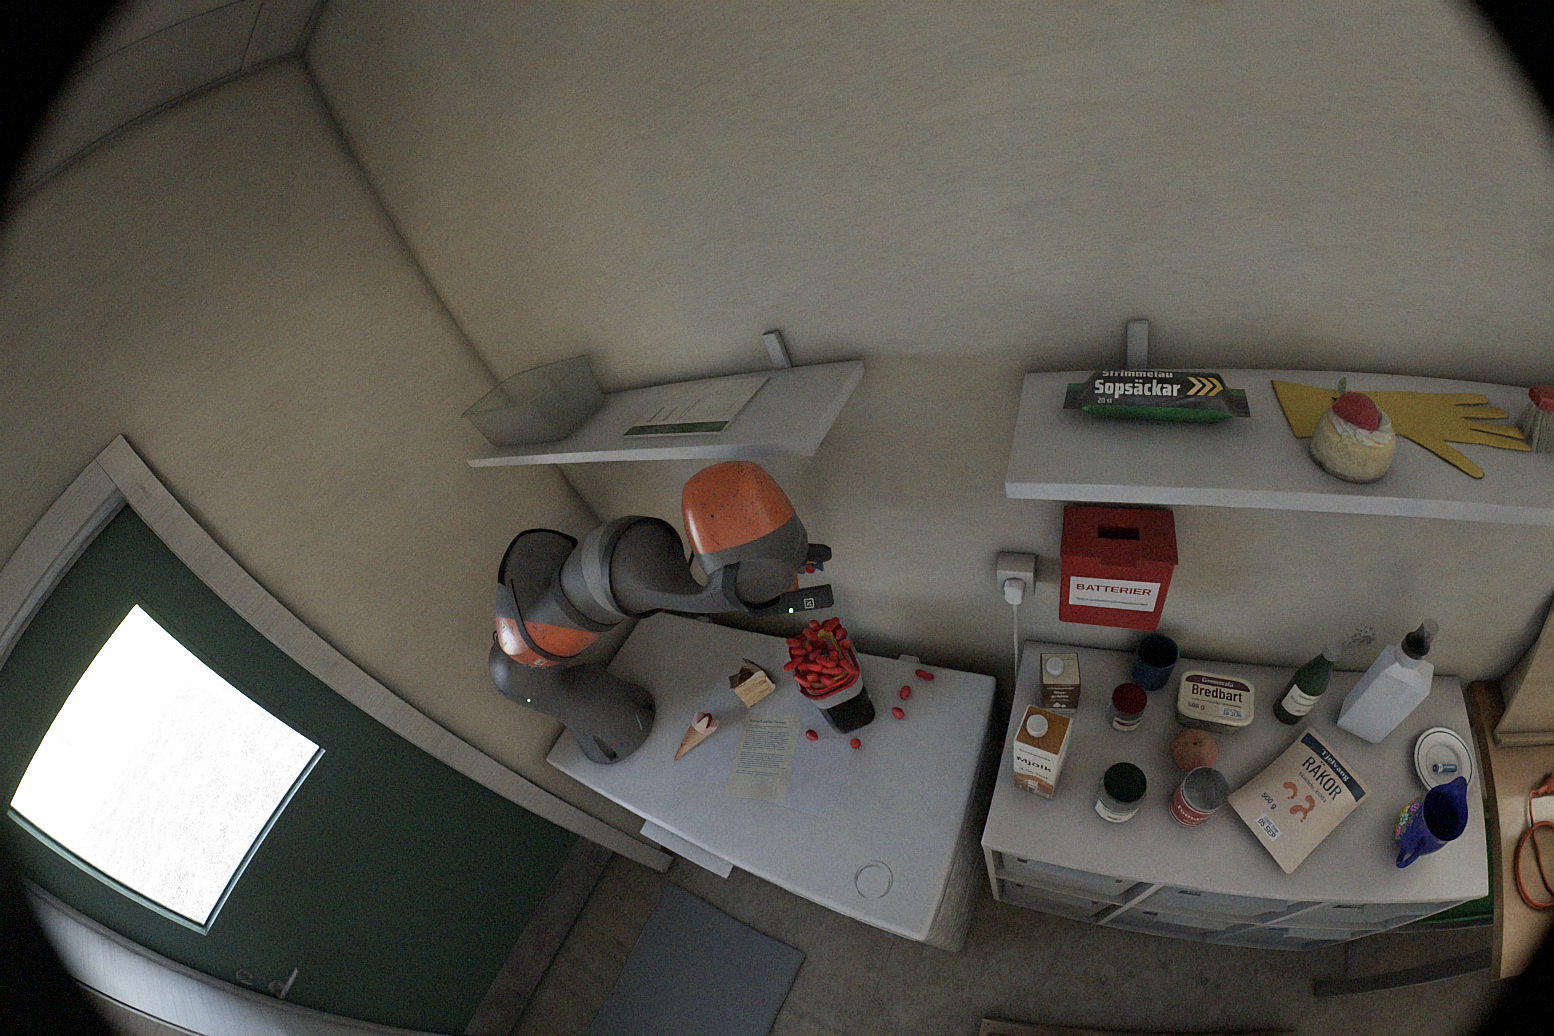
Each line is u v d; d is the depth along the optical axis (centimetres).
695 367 88.6
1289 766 63.0
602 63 53.8
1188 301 48.9
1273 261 41.1
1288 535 61.7
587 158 65.5
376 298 90.4
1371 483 32.5
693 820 104.5
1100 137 41.6
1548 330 23.6
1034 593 94.8
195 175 52.4
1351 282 37.5
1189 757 70.4
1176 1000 93.8
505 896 141.8
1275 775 63.3
